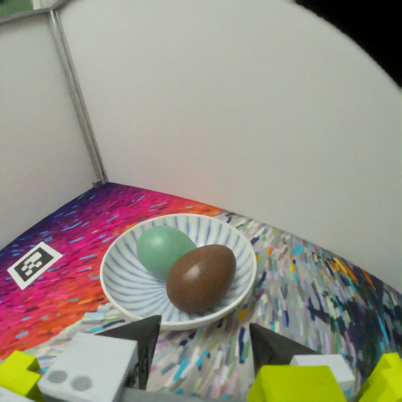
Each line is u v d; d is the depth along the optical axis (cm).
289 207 26.9
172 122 30.1
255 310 22.6
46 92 31.6
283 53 11.0
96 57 25.8
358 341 16.6
